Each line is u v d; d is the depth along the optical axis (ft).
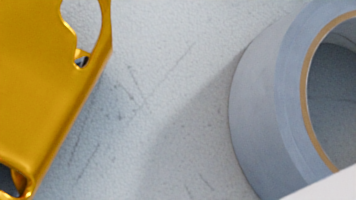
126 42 1.234
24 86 1.081
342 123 1.341
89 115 1.189
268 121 1.151
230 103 1.264
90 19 1.221
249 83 1.213
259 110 1.172
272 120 1.141
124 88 1.217
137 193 1.191
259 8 1.330
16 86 1.078
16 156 1.059
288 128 1.132
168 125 1.230
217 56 1.284
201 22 1.286
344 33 1.315
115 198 1.178
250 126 1.201
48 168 1.096
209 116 1.258
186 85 1.255
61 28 1.099
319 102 1.334
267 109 1.151
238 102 1.238
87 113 1.189
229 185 1.246
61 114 1.093
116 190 1.181
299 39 1.169
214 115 1.261
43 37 1.095
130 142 1.203
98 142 1.186
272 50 1.175
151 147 1.214
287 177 1.157
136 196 1.190
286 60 1.154
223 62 1.286
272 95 1.139
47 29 1.096
